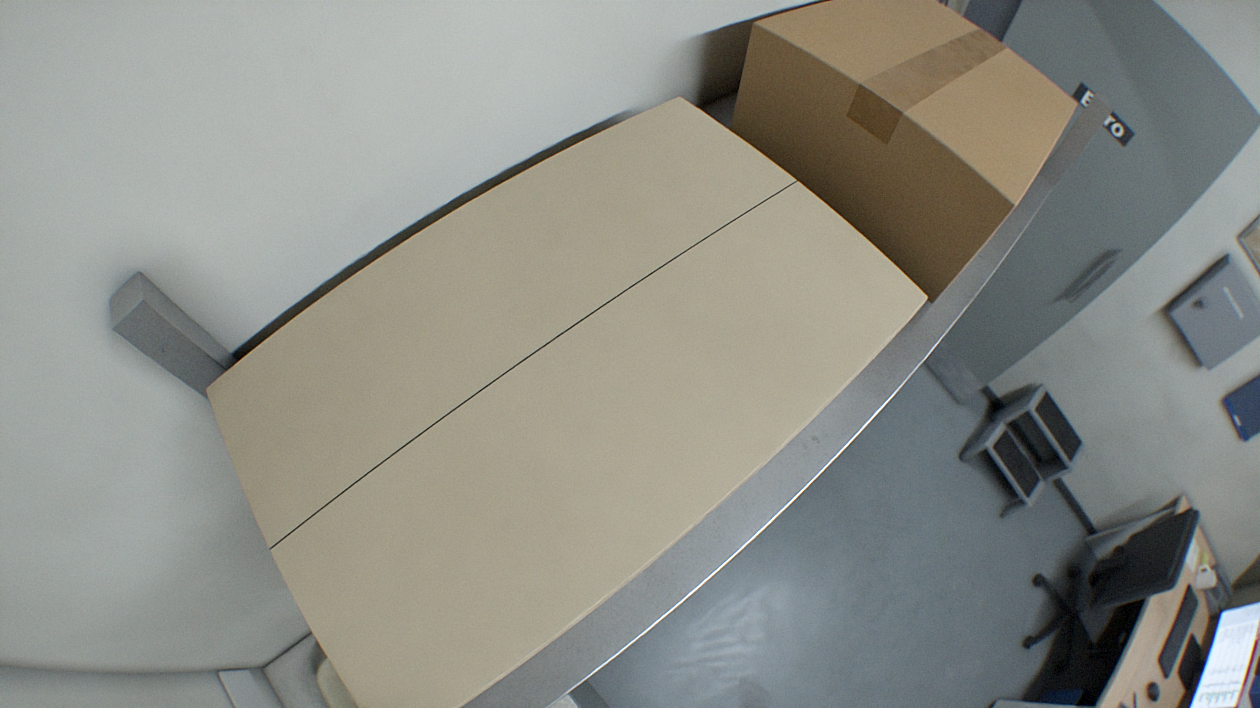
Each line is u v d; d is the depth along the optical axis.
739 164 0.415
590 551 0.294
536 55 0.387
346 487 0.308
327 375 0.338
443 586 0.285
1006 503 2.068
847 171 0.452
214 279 0.338
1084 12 0.760
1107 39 0.750
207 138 0.253
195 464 0.458
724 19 0.477
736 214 0.391
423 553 0.293
